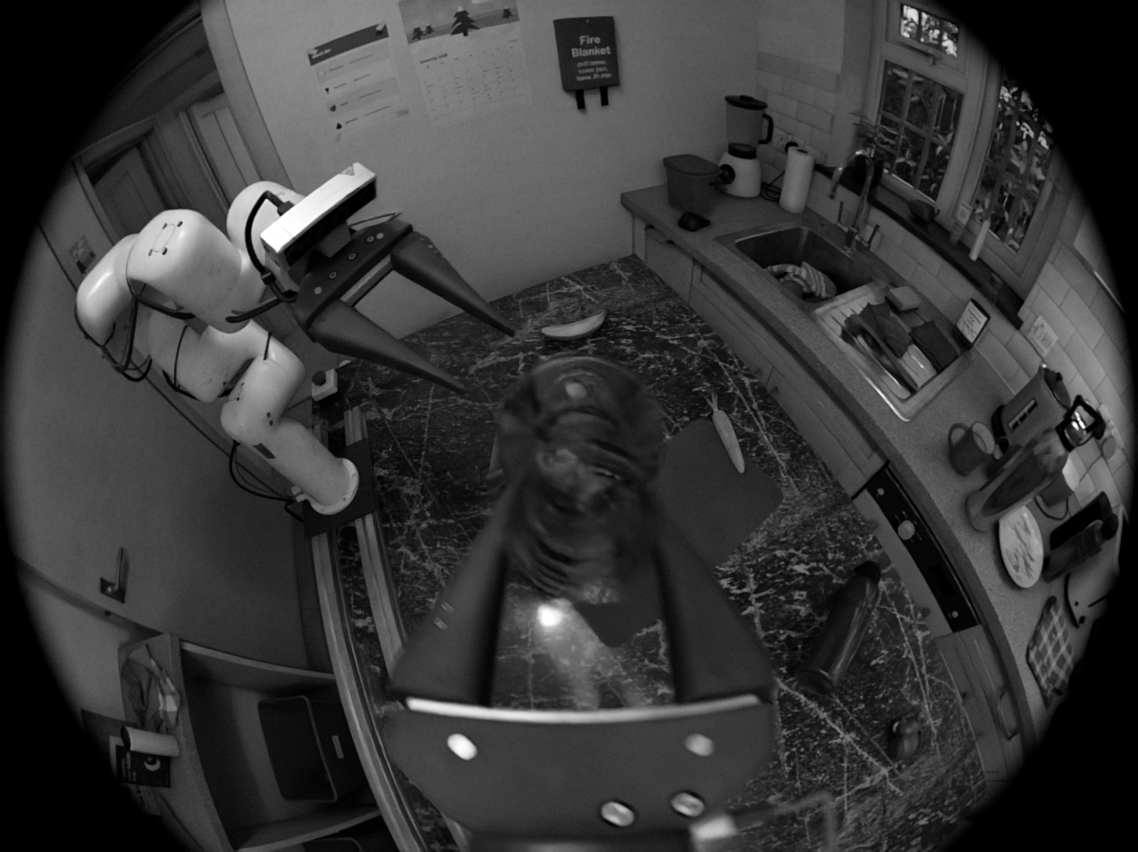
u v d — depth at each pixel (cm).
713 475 72.0
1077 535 30.1
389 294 123.0
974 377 69.6
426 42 66.2
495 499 72.5
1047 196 33.4
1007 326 60.9
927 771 31.7
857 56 64.0
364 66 64.8
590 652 57.9
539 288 108.3
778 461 72.1
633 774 7.9
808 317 84.6
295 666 121.9
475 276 132.5
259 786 71.6
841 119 84.7
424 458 81.5
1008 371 65.0
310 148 75.6
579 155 111.2
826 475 68.9
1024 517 46.7
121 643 52.9
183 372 42.4
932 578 60.6
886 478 70.6
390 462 81.9
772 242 110.6
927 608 62.7
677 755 8.2
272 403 52.0
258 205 21.0
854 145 94.7
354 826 90.3
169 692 44.6
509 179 109.7
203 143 135.1
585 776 8.0
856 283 100.5
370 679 57.0
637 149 115.7
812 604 56.4
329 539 69.6
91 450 57.8
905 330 80.9
